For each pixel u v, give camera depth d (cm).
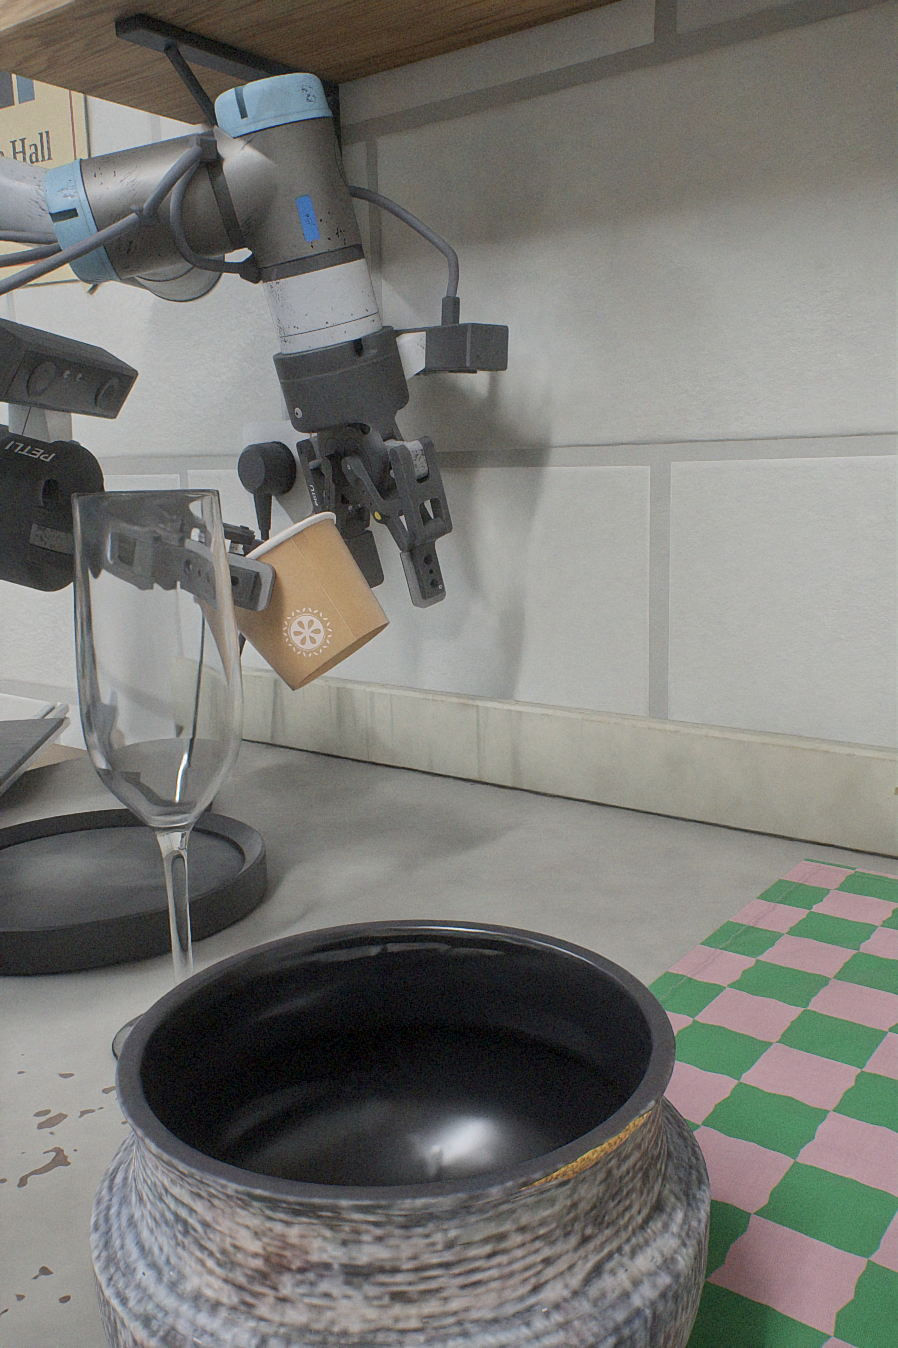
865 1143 37.7
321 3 66.3
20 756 80.5
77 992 50.1
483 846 67.1
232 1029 30.6
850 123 61.3
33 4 68.0
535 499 77.1
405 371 70.9
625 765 72.4
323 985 32.4
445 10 67.7
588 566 75.5
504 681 81.3
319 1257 21.5
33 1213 35.6
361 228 81.8
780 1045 43.9
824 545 65.9
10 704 120.1
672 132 67.1
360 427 68.3
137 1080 25.2
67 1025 47.2
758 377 66.4
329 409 67.0
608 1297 22.6
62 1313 31.4
